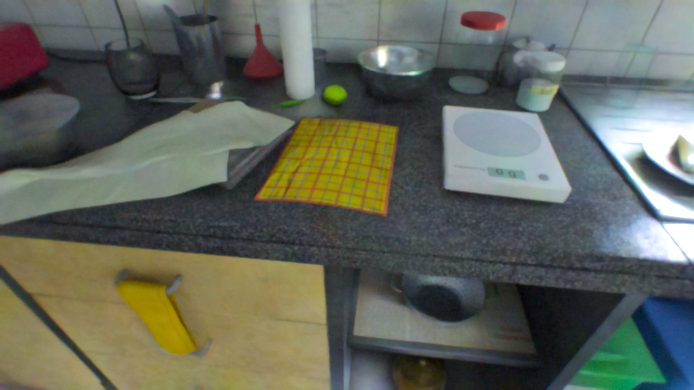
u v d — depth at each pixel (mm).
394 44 894
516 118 648
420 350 768
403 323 813
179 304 674
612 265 463
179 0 882
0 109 587
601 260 459
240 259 568
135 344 801
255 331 708
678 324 882
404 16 851
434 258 486
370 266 509
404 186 553
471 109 673
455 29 858
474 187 524
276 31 904
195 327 723
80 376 960
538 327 788
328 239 489
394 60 849
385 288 883
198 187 546
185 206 514
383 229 483
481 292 800
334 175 571
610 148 626
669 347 838
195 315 693
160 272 614
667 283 467
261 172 576
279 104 747
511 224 493
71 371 944
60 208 507
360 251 494
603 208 520
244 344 747
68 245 593
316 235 486
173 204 517
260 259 526
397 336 789
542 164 541
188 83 831
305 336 699
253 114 656
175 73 874
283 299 626
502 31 849
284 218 497
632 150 632
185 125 609
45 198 521
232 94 789
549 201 529
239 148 577
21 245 607
